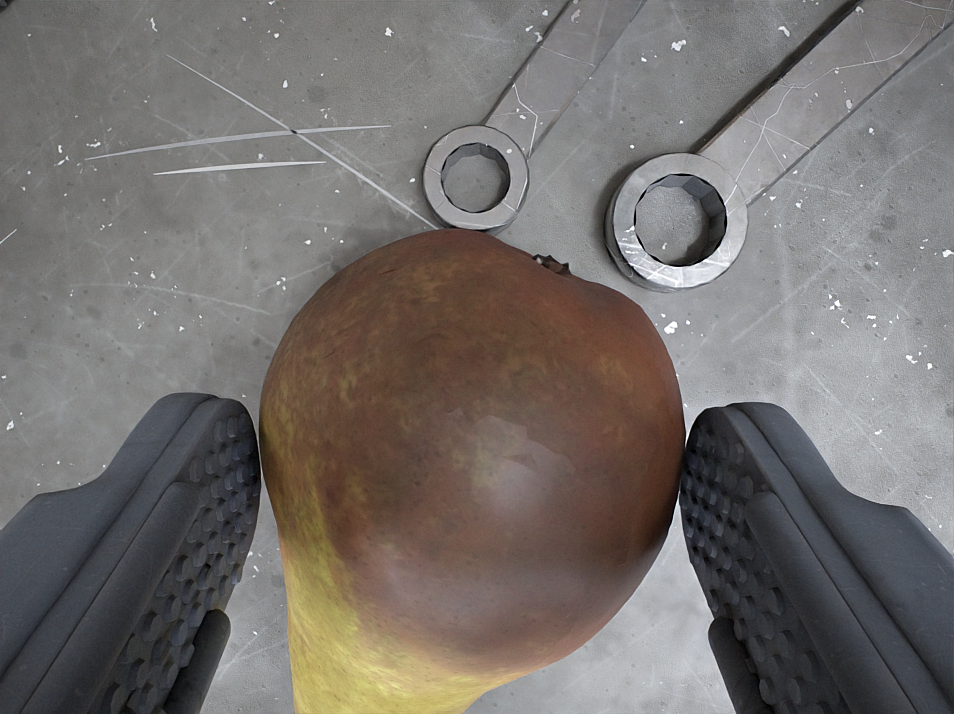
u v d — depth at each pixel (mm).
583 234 140
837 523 67
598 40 133
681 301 140
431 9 139
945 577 61
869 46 131
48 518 66
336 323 85
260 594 143
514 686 143
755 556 78
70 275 142
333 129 140
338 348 82
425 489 73
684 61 138
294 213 141
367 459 75
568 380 77
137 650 65
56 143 142
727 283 139
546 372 77
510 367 76
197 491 80
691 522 99
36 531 64
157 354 142
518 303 81
